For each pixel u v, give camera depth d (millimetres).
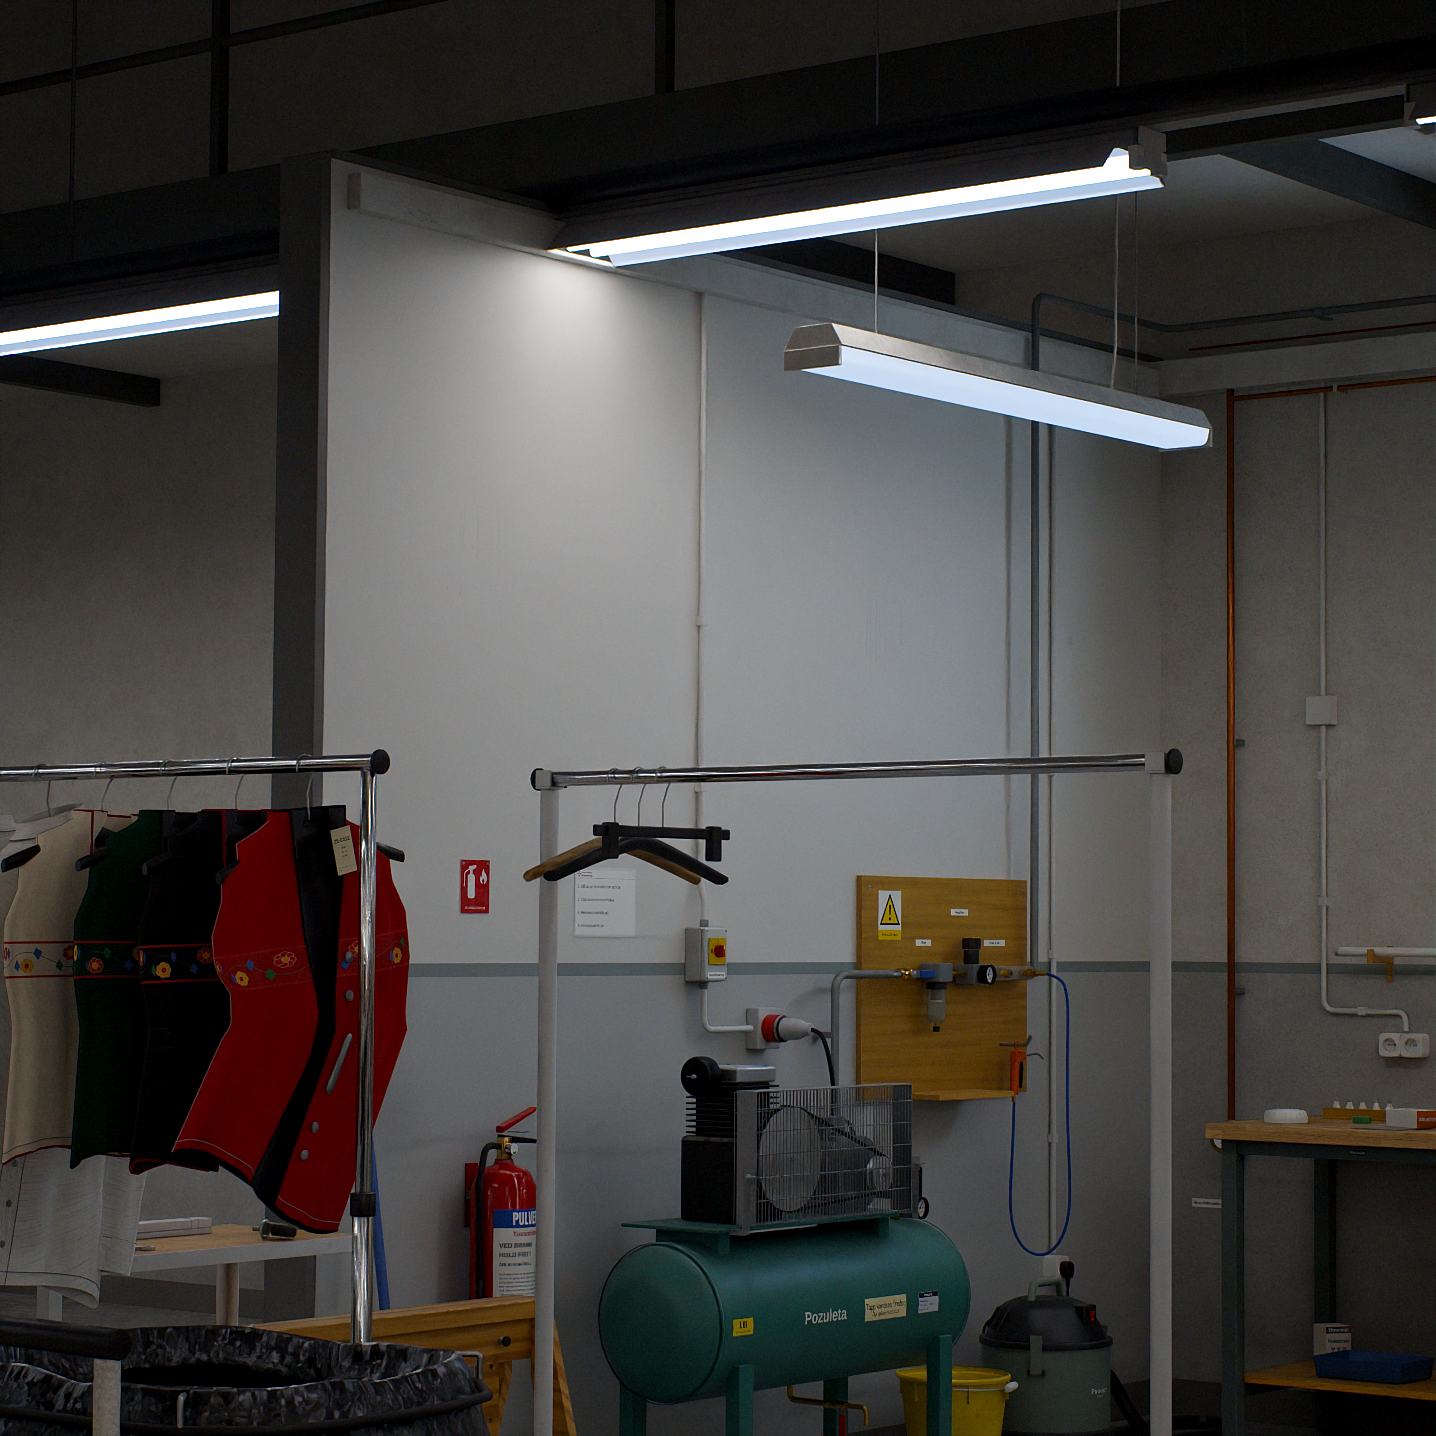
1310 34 8367
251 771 5390
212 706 12595
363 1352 3252
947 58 9018
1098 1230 9809
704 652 8480
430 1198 7695
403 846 7664
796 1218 7797
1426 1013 9588
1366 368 9725
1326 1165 9676
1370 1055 9686
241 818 5463
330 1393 2964
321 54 12425
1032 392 8178
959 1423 8638
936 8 10781
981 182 7306
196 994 5313
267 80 12587
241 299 8761
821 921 8846
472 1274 7693
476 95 11952
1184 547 10137
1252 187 9437
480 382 7908
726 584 8586
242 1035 5191
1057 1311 8933
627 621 8286
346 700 7540
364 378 7615
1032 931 9486
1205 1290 9967
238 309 8893
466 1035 7803
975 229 10025
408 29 12167
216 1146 5170
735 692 8601
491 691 7904
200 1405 2917
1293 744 9884
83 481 13084
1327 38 8338
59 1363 3228
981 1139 9372
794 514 8811
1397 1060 9634
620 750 8251
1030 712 9623
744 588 8642
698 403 8523
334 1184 5357
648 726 8334
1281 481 9952
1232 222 9901
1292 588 9912
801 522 8833
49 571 13176
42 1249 5638
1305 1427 9750
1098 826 9876
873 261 10353
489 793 7888
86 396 12628
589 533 8188
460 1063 7785
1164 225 9949
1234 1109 9882
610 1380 8150
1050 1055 9637
